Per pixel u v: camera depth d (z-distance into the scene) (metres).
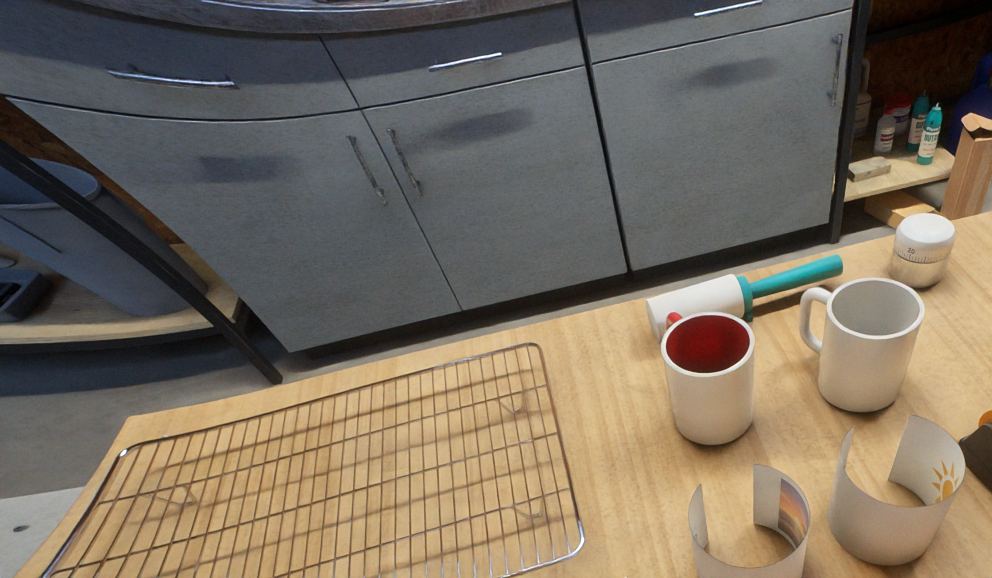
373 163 1.472
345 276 1.674
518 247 1.747
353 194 1.514
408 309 1.807
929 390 0.569
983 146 1.791
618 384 0.611
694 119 1.599
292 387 0.652
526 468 0.554
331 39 1.289
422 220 1.612
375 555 0.511
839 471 0.429
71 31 1.273
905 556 0.453
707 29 1.442
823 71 1.592
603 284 2.000
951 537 0.474
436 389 0.630
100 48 1.284
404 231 1.622
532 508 0.526
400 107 1.397
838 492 0.441
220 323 1.674
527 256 1.776
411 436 0.592
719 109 1.597
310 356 1.915
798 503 0.425
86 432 1.795
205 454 0.602
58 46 1.286
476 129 1.475
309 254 1.600
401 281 1.731
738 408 0.516
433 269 1.729
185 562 0.524
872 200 2.099
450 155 1.505
